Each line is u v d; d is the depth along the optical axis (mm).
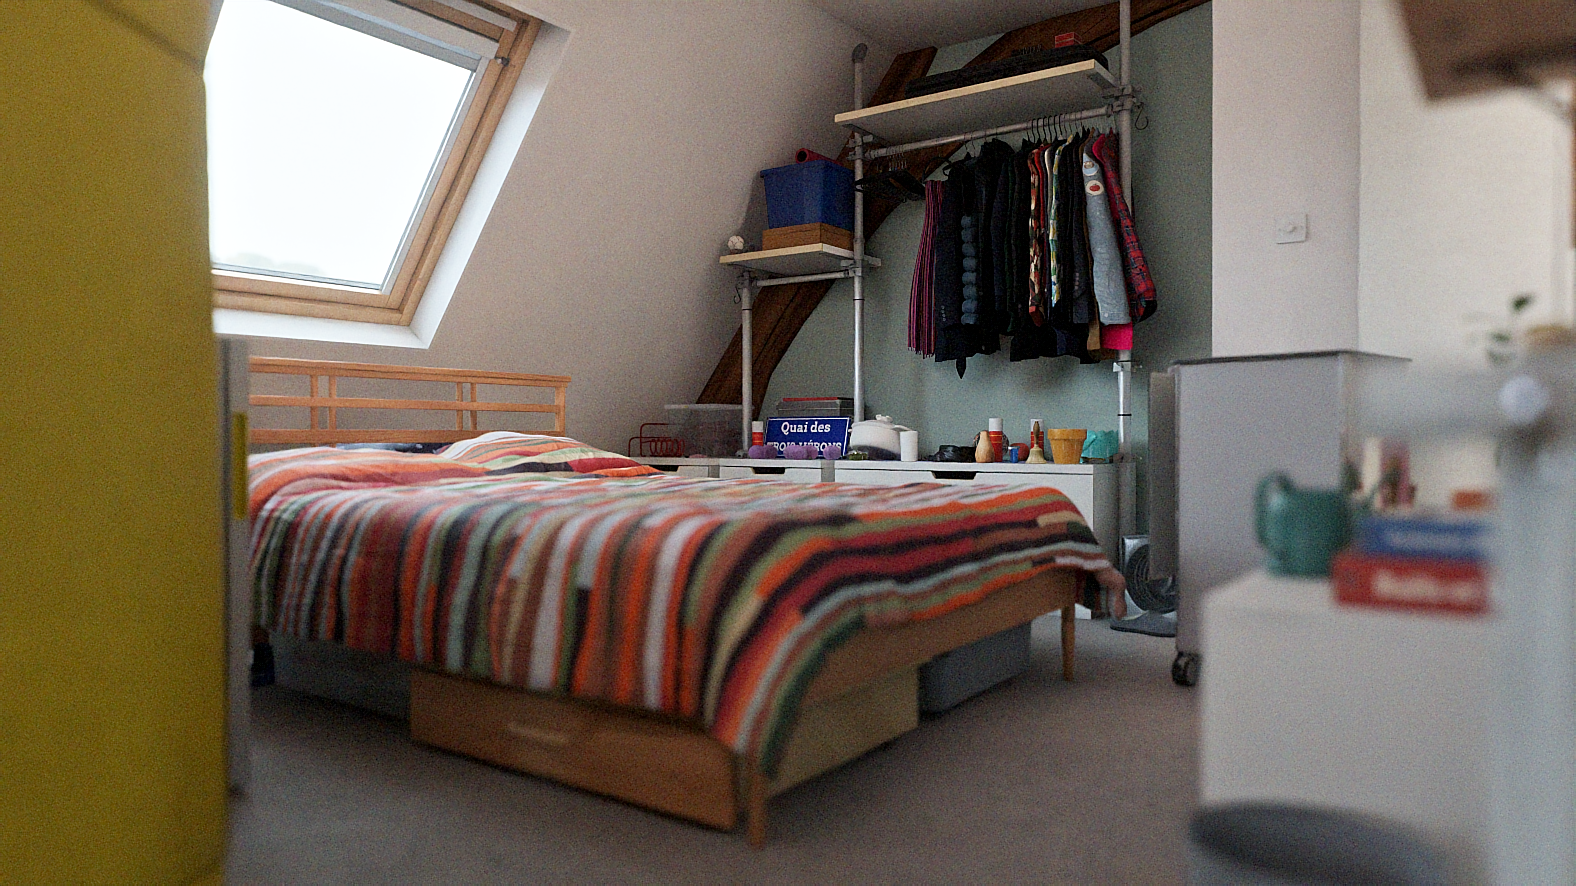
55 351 1111
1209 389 2724
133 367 1248
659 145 4124
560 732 1945
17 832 1042
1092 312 3829
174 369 1335
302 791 1956
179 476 1341
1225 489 2691
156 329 1297
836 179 4495
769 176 4575
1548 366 585
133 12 1262
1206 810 1117
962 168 4064
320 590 2311
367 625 2199
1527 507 591
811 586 1718
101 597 1180
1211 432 2720
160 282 1307
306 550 2390
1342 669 1152
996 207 3968
